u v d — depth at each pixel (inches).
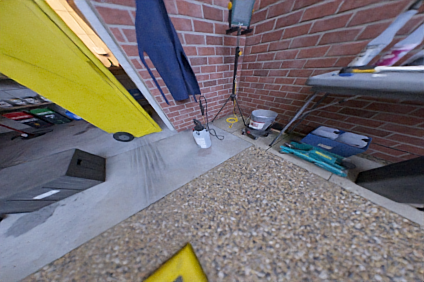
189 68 33.30
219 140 46.64
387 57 19.68
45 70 24.79
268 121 36.10
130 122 44.46
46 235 22.17
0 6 17.89
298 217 22.47
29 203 23.92
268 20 31.24
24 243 21.30
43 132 63.12
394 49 18.82
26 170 25.63
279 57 35.05
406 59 21.02
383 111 27.24
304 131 45.57
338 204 23.98
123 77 78.47
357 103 29.48
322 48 27.54
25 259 19.41
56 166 26.19
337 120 35.15
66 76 26.75
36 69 24.07
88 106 33.50
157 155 40.78
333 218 21.95
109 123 40.29
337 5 22.38
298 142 37.22
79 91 30.15
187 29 27.81
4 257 19.78
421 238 19.00
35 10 19.37
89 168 31.07
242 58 43.69
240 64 45.28
